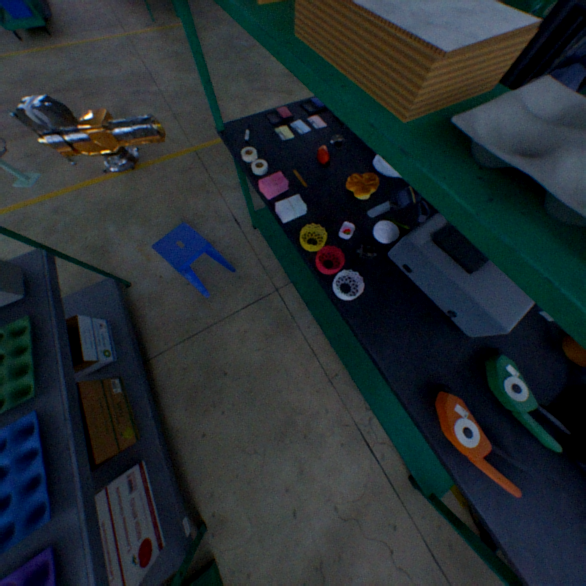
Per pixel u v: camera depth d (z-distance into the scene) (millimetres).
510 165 194
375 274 721
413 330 648
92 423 878
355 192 841
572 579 448
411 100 220
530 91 226
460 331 653
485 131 214
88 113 1640
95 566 610
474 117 198
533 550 464
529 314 686
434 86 214
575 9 610
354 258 743
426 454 1075
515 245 175
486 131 214
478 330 587
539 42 639
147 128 1732
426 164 211
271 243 1545
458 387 589
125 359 1201
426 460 1065
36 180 1912
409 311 672
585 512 493
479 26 210
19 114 1519
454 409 532
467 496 500
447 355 623
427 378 595
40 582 579
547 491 506
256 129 1012
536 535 474
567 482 514
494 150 179
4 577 588
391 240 753
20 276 904
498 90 277
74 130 1697
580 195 190
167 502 968
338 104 265
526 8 3086
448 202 204
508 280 568
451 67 205
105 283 1378
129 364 1191
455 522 853
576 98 222
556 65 419
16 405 749
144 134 1771
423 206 856
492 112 206
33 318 871
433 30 201
